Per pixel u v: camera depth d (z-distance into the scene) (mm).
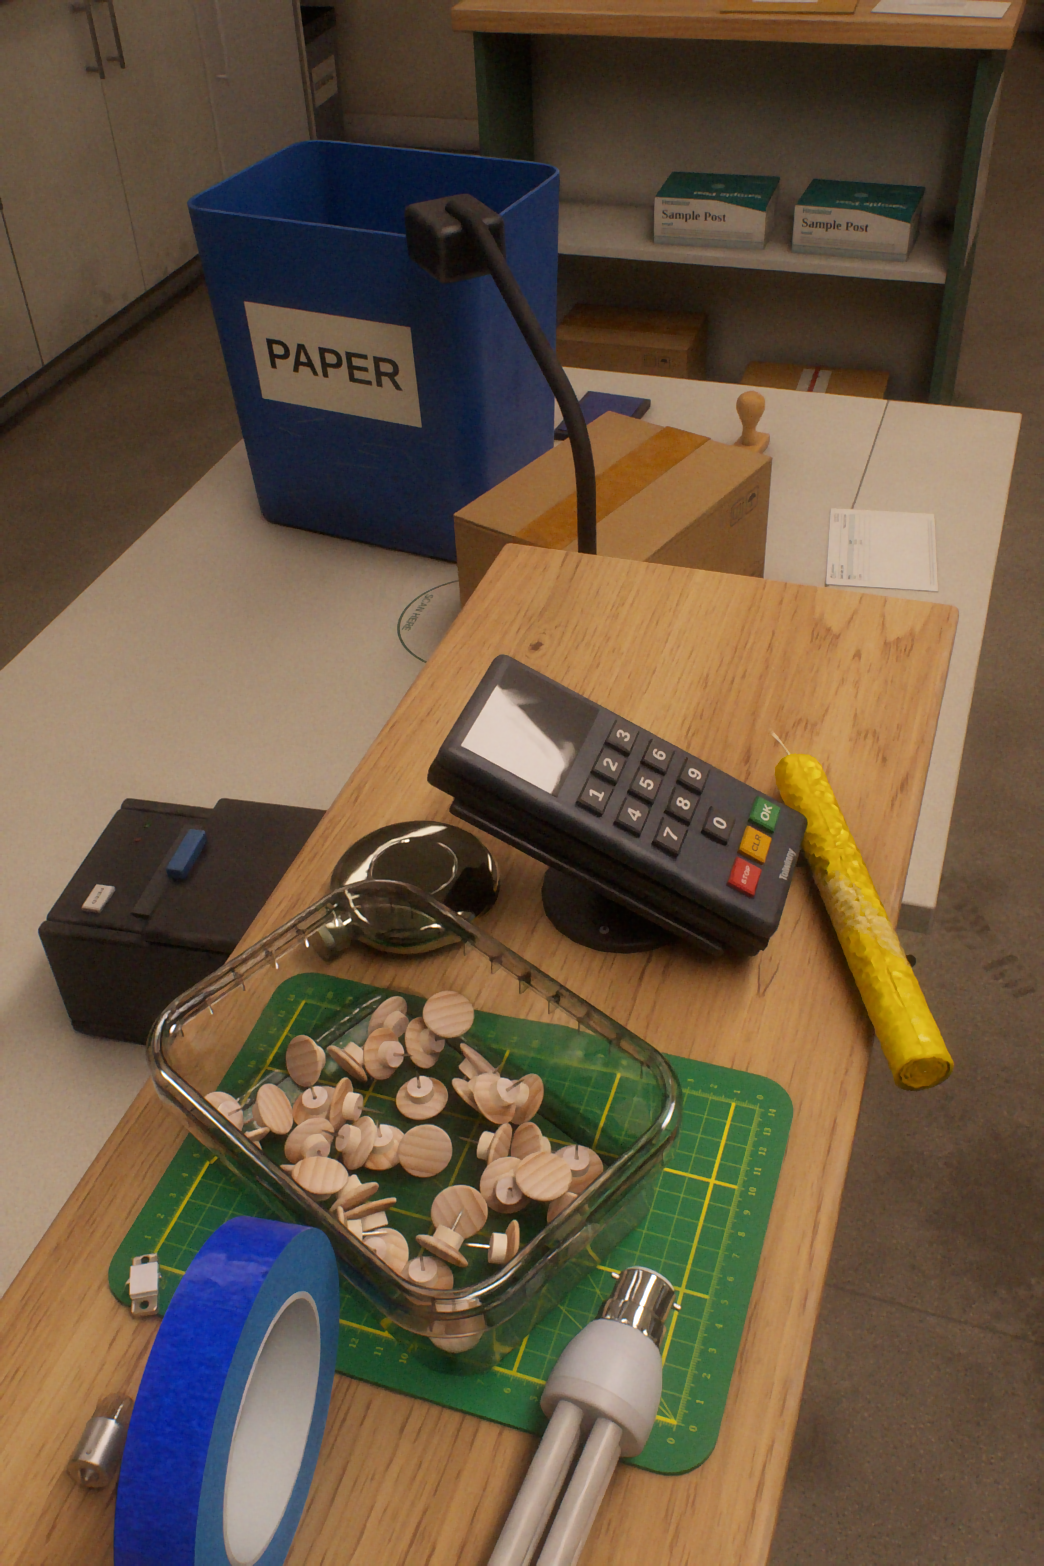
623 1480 490
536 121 3013
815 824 704
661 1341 499
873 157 2839
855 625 877
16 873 1124
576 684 843
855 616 884
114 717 1276
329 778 1197
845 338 3082
